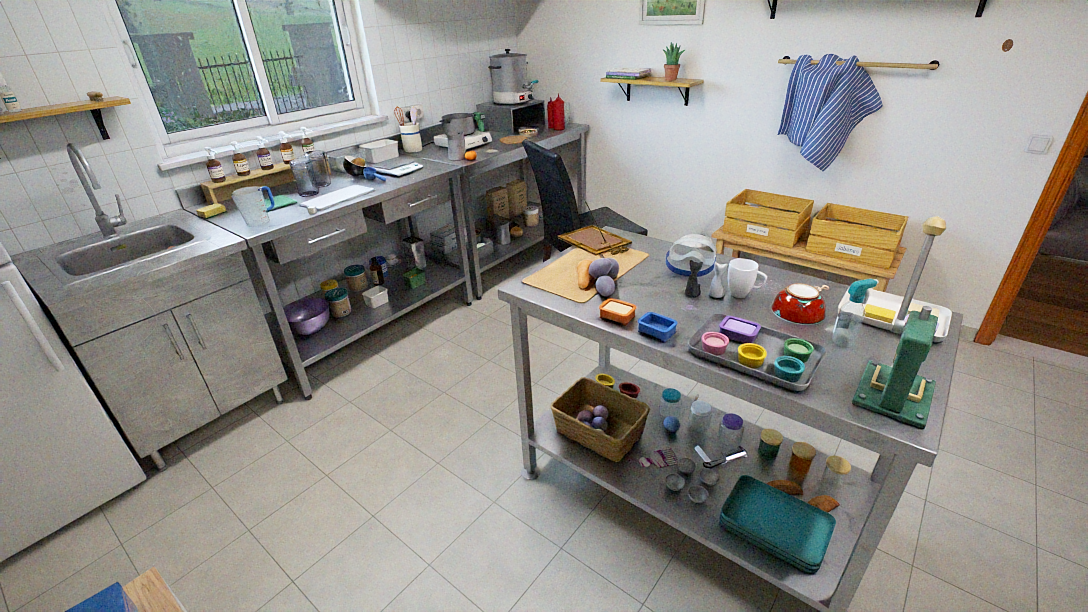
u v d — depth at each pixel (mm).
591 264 1625
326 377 2741
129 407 2000
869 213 2793
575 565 1774
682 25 3061
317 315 2810
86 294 1729
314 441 2335
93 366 1869
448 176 2828
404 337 3044
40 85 1966
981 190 2507
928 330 1037
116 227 2267
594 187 3962
